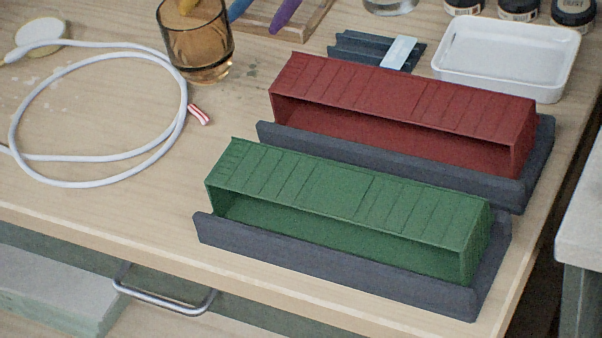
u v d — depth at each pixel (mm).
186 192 1016
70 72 1174
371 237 918
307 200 878
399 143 992
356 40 1115
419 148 983
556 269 1551
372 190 875
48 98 1149
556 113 1011
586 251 824
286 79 990
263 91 1101
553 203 945
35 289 1602
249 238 917
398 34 1130
